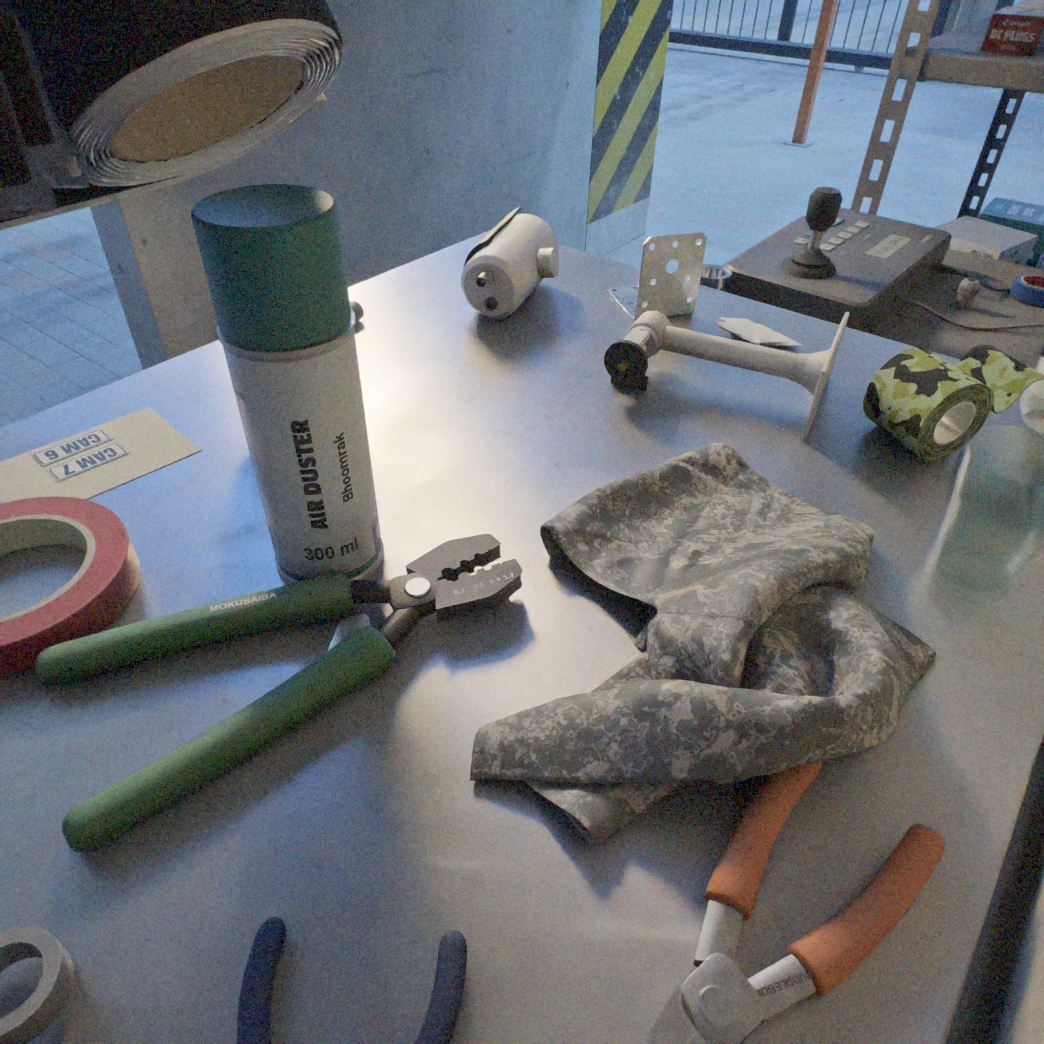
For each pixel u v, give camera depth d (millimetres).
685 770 293
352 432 354
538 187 2520
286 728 325
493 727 325
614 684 353
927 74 996
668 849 295
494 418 532
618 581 395
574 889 283
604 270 740
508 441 510
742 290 846
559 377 578
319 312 311
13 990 255
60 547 424
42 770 318
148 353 1778
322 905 277
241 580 406
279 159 1750
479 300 635
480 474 481
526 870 288
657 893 282
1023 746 333
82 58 249
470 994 256
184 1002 253
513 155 2362
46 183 209
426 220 2186
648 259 619
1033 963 261
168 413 532
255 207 299
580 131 2573
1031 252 1469
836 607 355
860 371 591
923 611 395
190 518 445
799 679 325
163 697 347
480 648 372
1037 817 353
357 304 637
